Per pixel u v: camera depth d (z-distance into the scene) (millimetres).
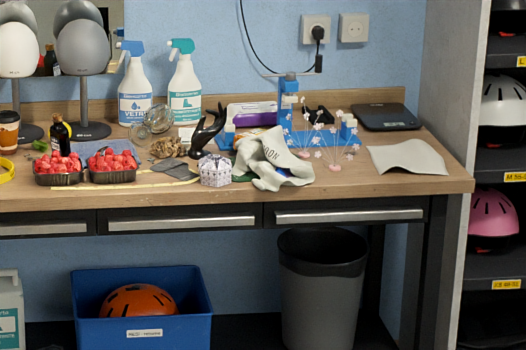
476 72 3207
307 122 3276
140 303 3595
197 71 3646
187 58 3522
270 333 3771
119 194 3110
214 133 3269
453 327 3481
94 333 3523
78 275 3806
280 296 3922
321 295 3512
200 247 3856
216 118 3317
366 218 3158
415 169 3164
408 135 3426
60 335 3814
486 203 3514
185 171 3229
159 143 3379
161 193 3110
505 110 3352
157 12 3580
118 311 3600
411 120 3491
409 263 3831
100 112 3667
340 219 3158
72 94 3669
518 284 3436
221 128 3264
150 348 3545
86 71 3389
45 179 3167
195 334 3528
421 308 3301
